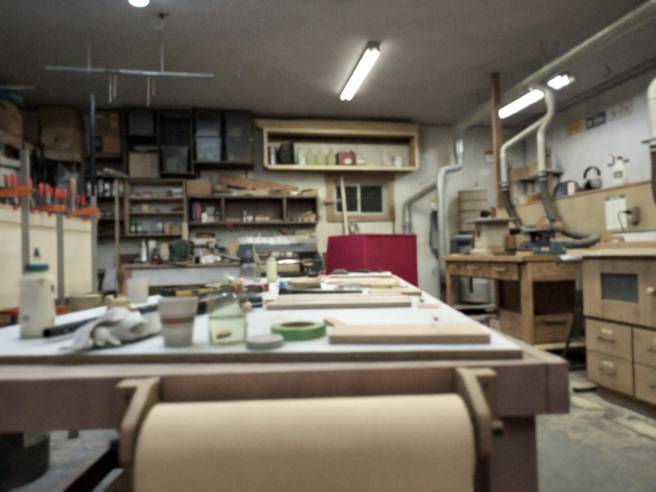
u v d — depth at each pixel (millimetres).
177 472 569
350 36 3741
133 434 601
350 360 759
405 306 1324
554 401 717
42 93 4831
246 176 5860
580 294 2920
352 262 3476
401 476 573
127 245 5590
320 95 5113
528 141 6591
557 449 1926
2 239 1878
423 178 6365
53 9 3224
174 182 5626
